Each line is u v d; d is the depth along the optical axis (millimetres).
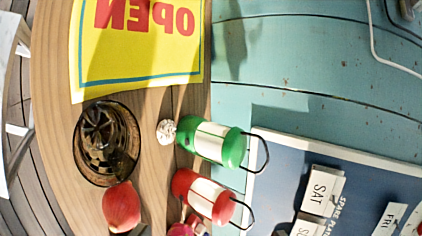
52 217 470
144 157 276
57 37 108
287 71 297
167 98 305
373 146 201
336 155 243
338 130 250
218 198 279
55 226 476
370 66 184
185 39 312
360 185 214
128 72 221
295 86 293
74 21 123
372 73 184
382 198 175
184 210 397
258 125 361
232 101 392
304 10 243
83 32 141
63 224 544
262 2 291
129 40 211
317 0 220
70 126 151
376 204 185
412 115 123
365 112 207
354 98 220
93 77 172
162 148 312
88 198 178
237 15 334
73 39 130
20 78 271
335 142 258
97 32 160
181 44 306
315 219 276
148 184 290
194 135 309
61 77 129
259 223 391
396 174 151
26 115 345
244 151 295
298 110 298
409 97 125
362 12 165
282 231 75
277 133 317
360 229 210
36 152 418
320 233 251
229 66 378
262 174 360
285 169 322
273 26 292
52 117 123
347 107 232
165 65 282
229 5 340
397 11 99
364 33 176
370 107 198
